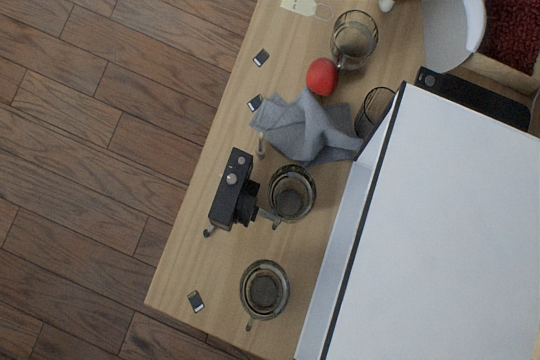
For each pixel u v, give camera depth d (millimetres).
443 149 653
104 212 1703
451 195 641
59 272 1657
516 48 1019
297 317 914
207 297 916
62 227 1688
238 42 1851
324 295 920
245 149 976
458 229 632
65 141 1749
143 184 1728
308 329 906
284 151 970
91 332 1623
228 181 838
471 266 623
